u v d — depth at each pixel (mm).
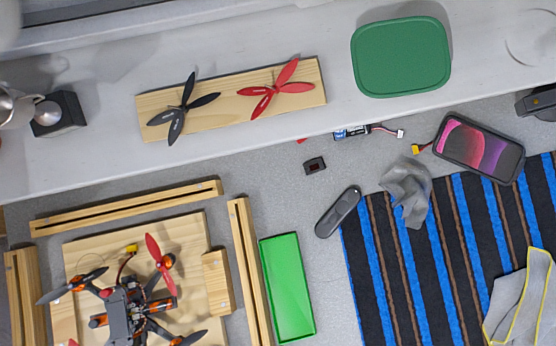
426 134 1138
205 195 1101
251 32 960
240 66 956
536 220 1119
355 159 1135
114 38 946
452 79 952
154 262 1101
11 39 247
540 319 1069
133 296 1047
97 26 911
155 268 1100
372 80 884
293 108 935
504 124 1139
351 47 886
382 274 1112
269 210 1128
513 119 1140
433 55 886
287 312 1108
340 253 1120
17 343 1082
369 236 1118
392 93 881
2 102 855
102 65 957
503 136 1137
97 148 946
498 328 1085
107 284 1099
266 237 1124
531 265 1097
